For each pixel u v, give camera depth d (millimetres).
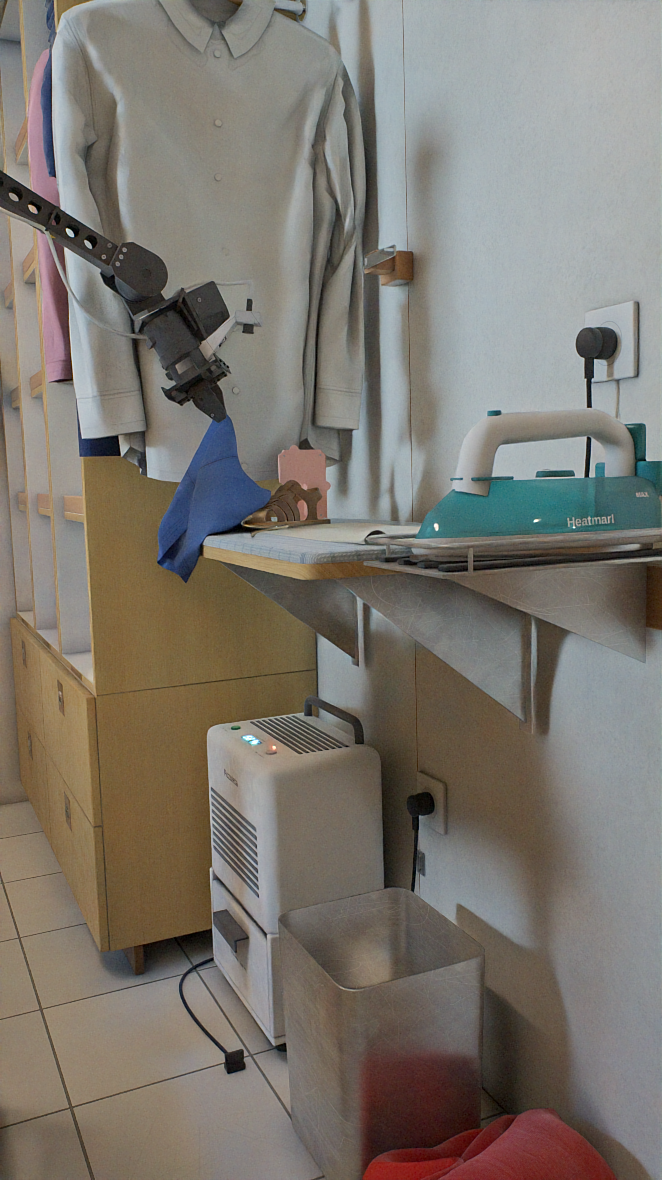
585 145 1152
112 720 1829
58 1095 1536
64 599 2140
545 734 1309
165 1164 1375
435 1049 1276
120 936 1875
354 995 1217
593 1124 1277
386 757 1745
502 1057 1467
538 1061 1381
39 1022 1743
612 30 1097
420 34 1464
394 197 1571
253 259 1576
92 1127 1458
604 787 1207
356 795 1617
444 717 1548
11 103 2365
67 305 1654
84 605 2160
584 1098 1290
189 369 1344
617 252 1116
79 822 1974
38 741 2472
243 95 1520
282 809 1562
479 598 1251
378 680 1751
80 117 1411
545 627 1292
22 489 2834
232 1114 1478
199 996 1815
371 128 1623
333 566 1025
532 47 1227
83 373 1470
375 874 1646
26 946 2028
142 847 1877
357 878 1632
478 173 1354
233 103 1518
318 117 1572
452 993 1277
